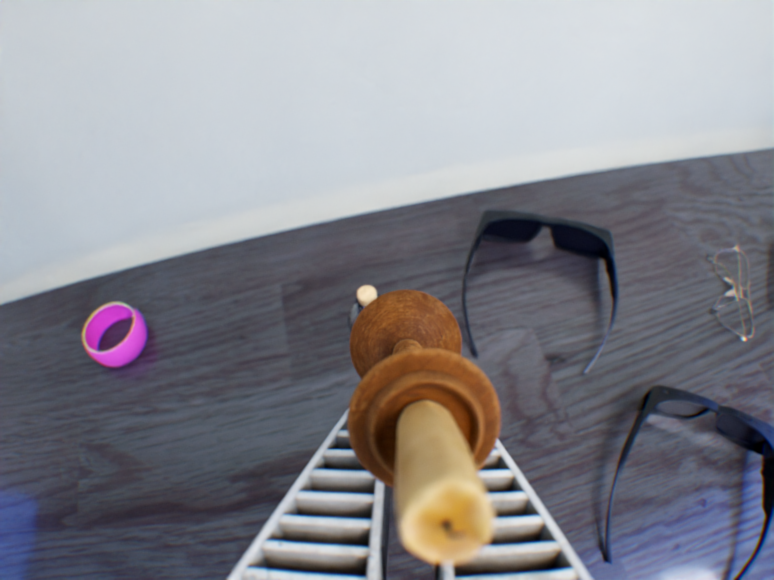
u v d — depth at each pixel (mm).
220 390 464
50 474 411
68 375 481
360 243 562
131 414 451
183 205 622
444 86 571
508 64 561
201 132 543
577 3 501
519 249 542
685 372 437
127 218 611
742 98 668
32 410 455
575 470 394
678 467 382
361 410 126
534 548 110
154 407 455
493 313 496
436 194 718
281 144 587
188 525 385
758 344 444
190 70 475
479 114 616
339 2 457
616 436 408
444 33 512
